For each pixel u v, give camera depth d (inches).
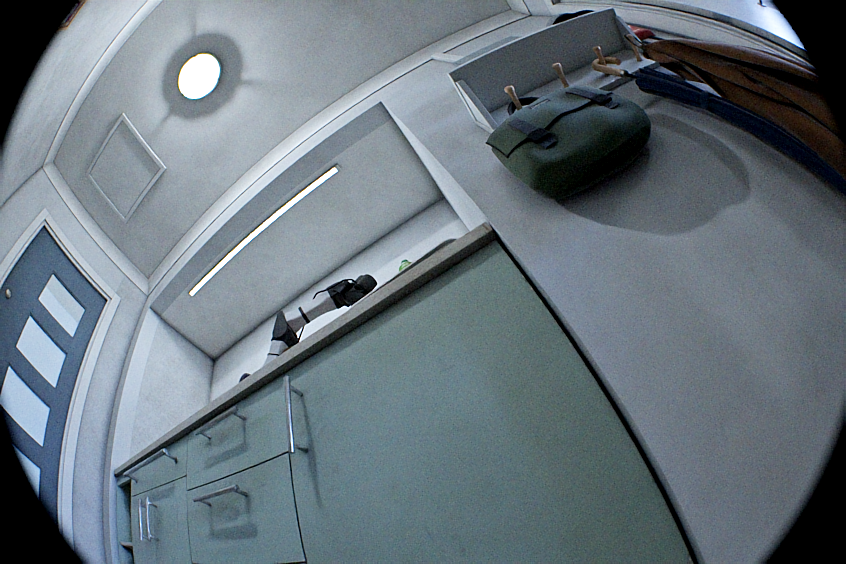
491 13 65.74
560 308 18.08
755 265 12.20
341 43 63.65
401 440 19.67
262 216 69.53
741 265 12.84
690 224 16.21
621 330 15.42
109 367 55.54
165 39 46.91
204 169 70.89
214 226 72.54
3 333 22.07
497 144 25.62
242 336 85.99
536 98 28.81
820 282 8.28
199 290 74.59
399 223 79.48
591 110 21.19
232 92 62.63
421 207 78.53
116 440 41.82
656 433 11.48
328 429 22.73
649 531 9.69
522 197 25.01
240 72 60.44
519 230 23.14
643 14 33.46
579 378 16.80
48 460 22.81
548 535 12.28
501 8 65.14
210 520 21.47
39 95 20.44
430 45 68.40
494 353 20.46
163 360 68.75
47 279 42.73
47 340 37.99
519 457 15.77
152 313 72.42
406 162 71.47
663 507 10.10
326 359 27.28
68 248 52.41
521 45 30.56
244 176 75.24
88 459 34.84
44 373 33.44
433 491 16.64
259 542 18.33
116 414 46.81
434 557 13.88
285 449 23.30
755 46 16.57
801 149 9.83
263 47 58.69
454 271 26.33
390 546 15.24
